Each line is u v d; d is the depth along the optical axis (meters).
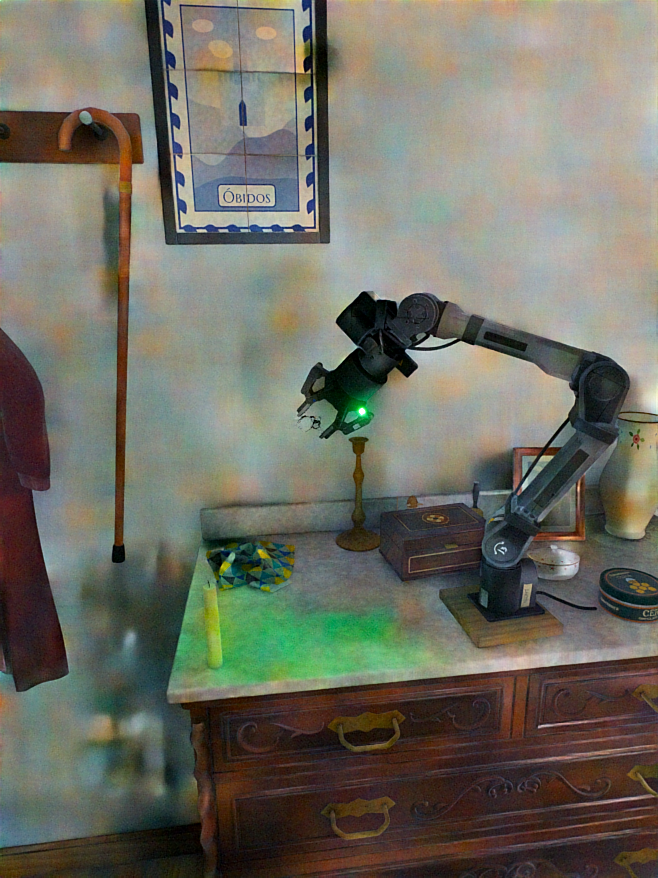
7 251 1.063
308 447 1.237
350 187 1.109
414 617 0.923
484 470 1.305
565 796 0.935
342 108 1.071
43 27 0.979
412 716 0.854
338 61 1.050
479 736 0.884
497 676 0.841
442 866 0.942
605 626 0.891
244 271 1.125
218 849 0.881
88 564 1.244
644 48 1.110
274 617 0.929
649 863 1.003
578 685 0.878
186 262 1.108
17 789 1.371
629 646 0.842
